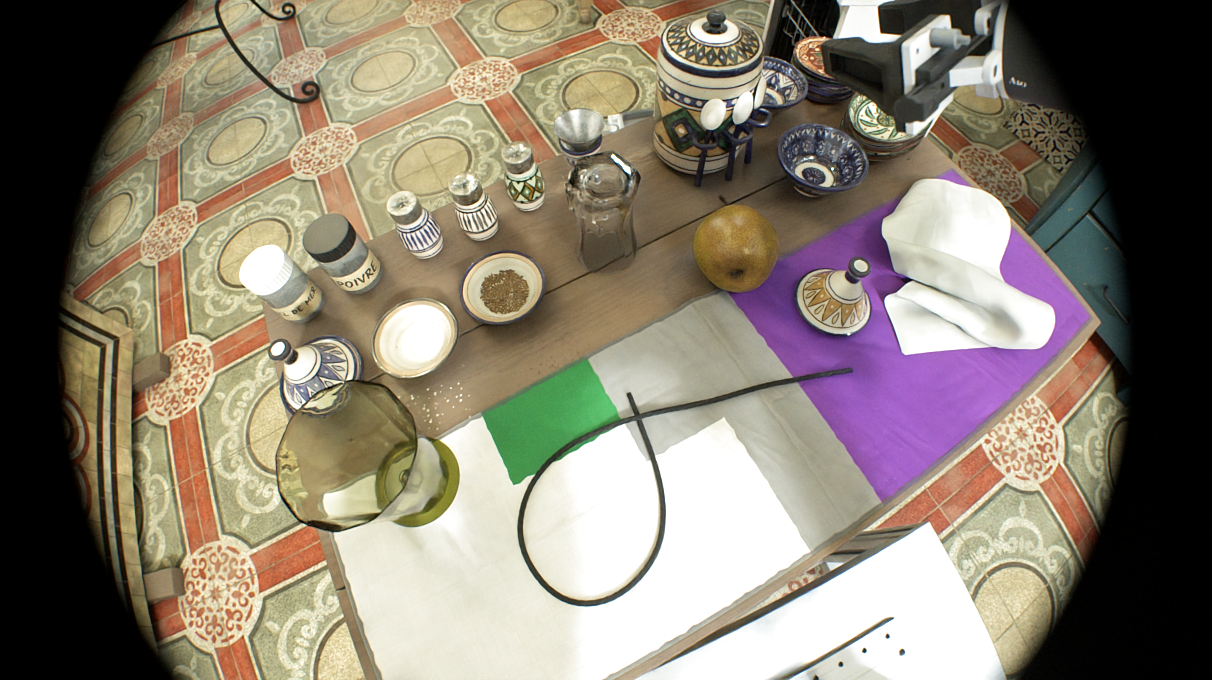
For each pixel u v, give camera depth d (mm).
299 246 1438
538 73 1722
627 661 334
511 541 374
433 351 441
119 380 1167
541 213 515
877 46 219
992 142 1488
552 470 397
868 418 400
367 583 365
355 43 1912
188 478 1137
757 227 402
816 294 427
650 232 496
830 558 833
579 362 437
